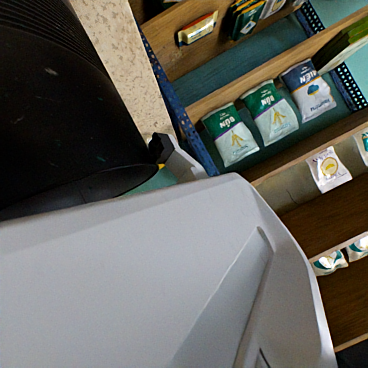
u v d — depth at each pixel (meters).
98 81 0.070
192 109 0.417
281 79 0.505
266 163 0.567
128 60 0.185
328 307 0.482
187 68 0.663
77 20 0.086
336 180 0.487
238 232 0.055
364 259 0.561
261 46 0.682
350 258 0.501
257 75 0.423
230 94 0.454
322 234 0.454
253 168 0.612
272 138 0.500
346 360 1.512
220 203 0.059
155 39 0.467
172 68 0.618
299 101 0.490
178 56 0.575
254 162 0.687
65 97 0.052
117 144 0.060
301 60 0.487
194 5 0.431
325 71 0.589
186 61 0.620
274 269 0.054
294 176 0.678
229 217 0.057
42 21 0.058
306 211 0.603
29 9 0.056
